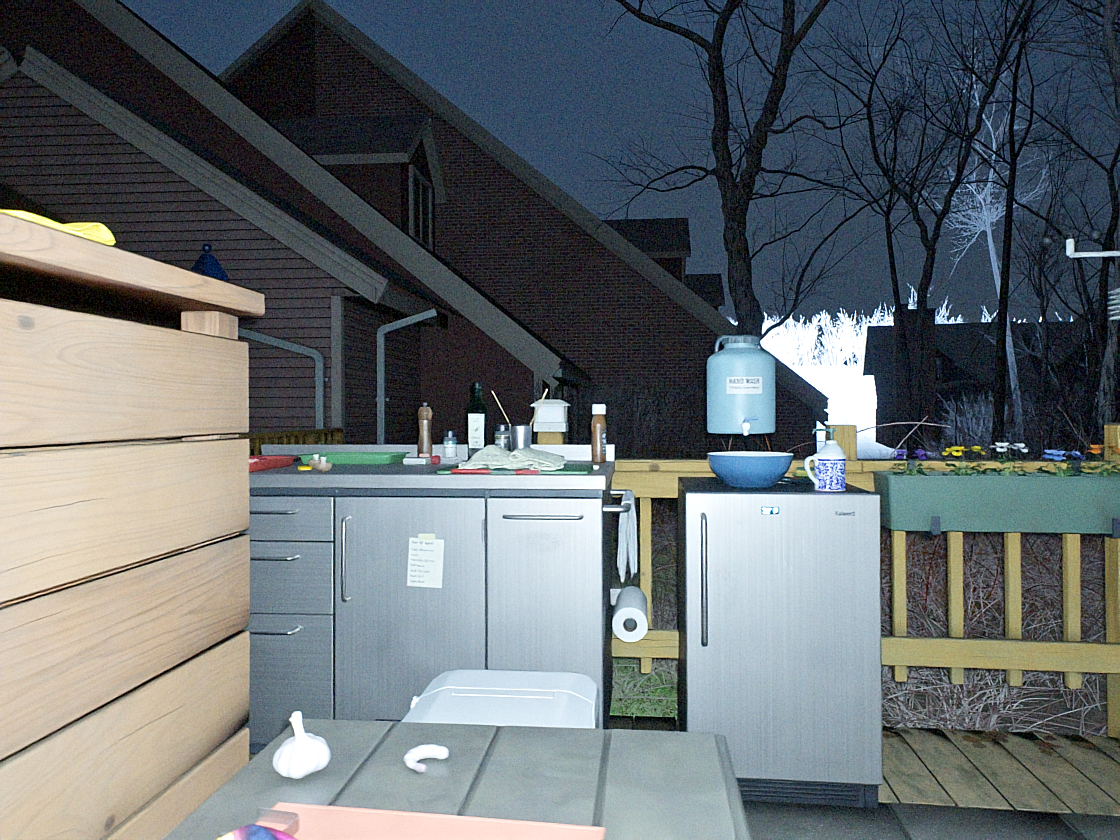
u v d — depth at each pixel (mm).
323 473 2239
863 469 2693
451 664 2196
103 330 897
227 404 1157
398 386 10294
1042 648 2653
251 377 8448
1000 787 2333
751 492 2173
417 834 847
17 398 776
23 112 8677
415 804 915
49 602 816
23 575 783
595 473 2201
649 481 2778
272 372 8418
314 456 2443
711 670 2158
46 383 813
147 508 973
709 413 2513
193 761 1072
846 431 2749
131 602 942
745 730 2150
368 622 2219
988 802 2245
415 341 11073
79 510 858
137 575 953
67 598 840
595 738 1094
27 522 788
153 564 986
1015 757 2539
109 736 907
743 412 2432
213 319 1163
